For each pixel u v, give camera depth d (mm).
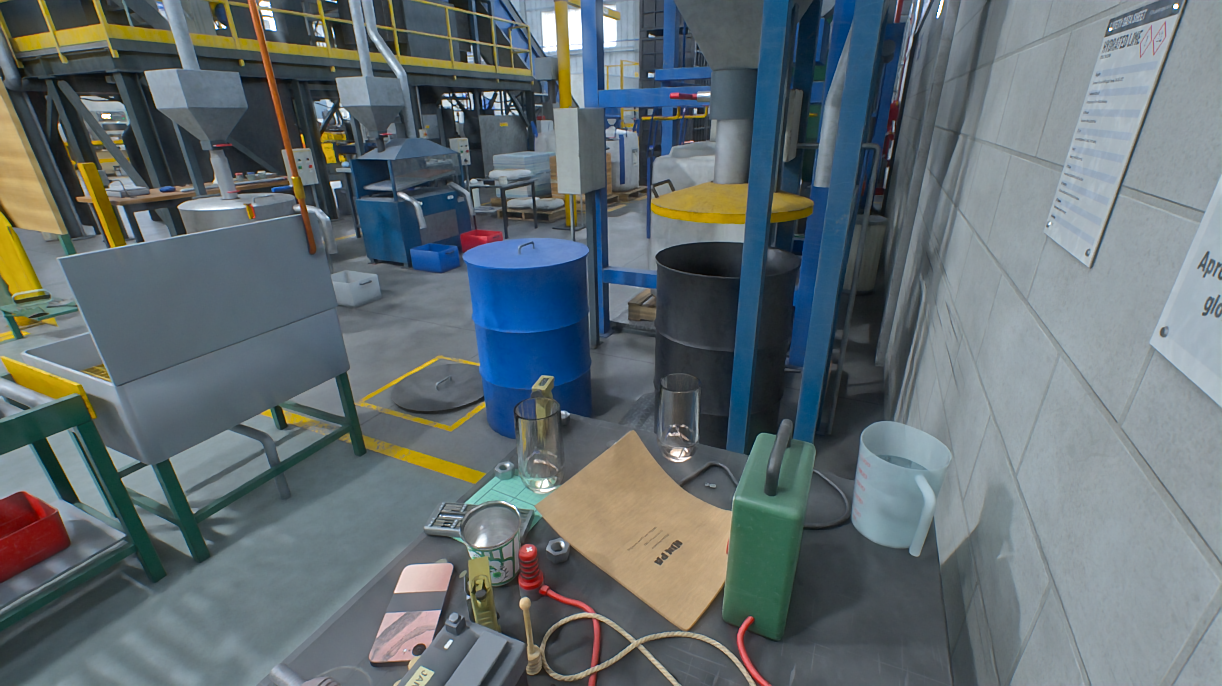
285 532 2079
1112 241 586
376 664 616
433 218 5870
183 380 1779
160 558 1966
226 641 1648
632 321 3940
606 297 3804
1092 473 542
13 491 2341
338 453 2563
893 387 2557
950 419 1226
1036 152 922
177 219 6552
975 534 892
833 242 1629
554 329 2424
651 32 10897
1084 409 583
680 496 874
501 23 12096
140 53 5980
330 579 1863
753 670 595
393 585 725
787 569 586
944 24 2607
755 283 1781
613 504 848
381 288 5033
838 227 1607
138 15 8260
